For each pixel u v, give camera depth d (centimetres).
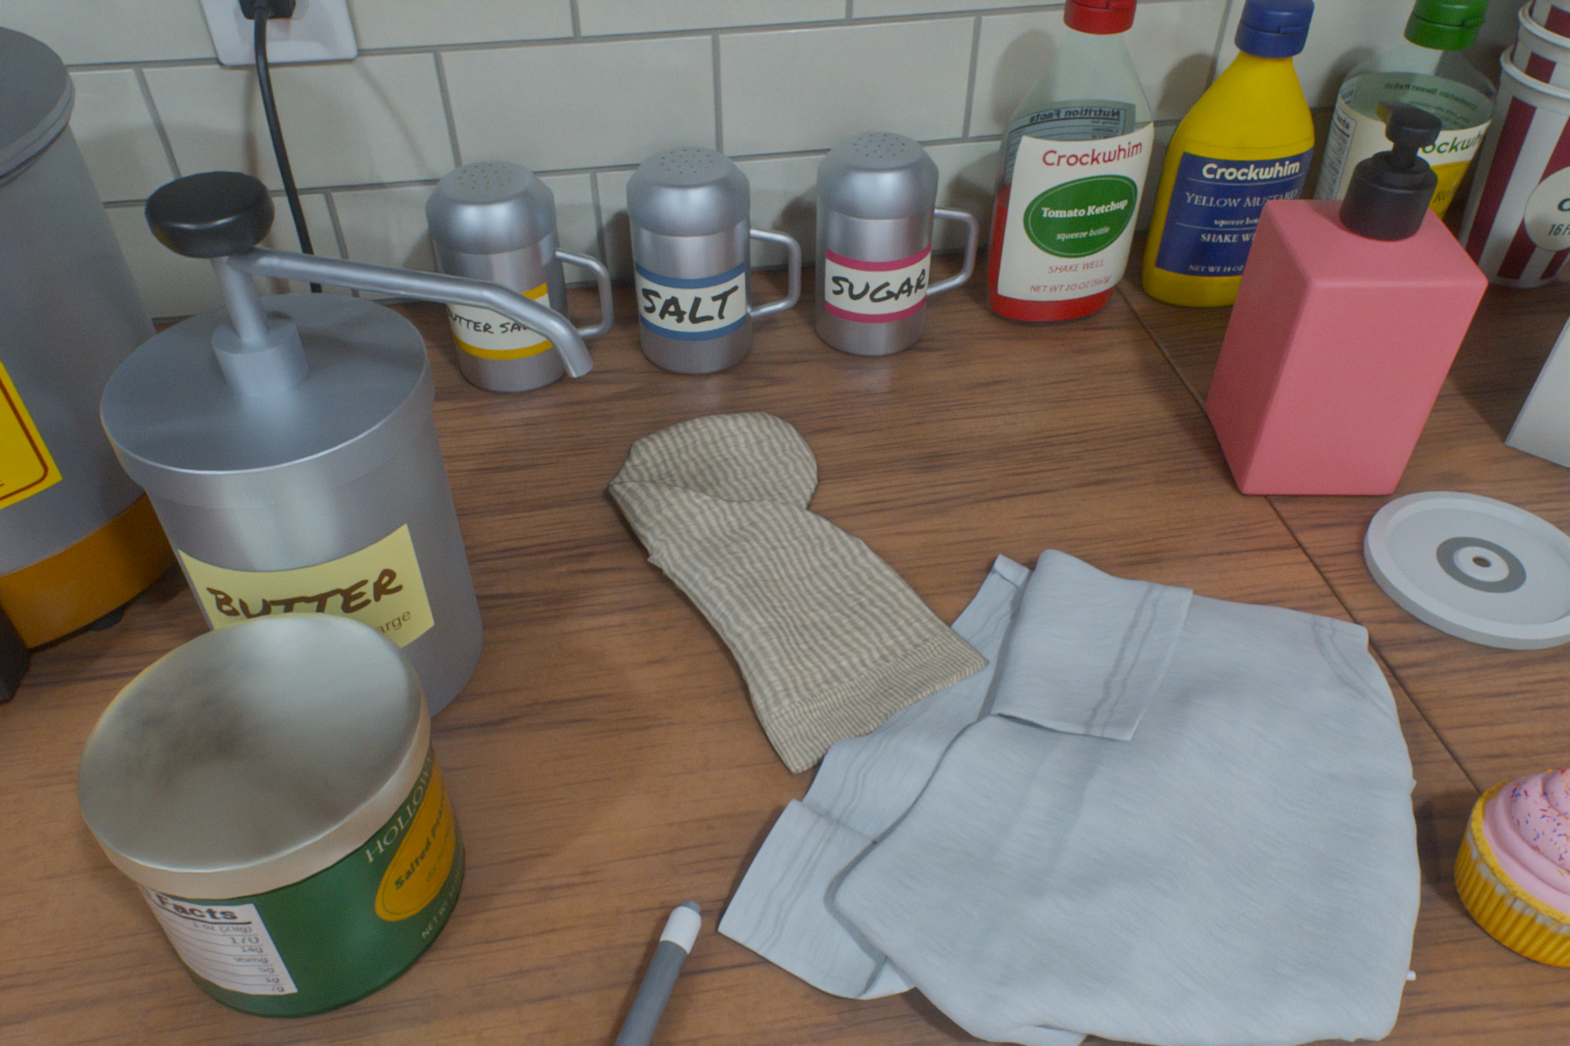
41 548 51.5
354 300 48.2
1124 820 44.5
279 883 37.2
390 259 74.4
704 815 48.7
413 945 43.4
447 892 44.6
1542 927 42.7
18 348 47.4
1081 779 46.2
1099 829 44.5
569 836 48.0
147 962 44.3
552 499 62.8
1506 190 74.0
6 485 49.2
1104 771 46.2
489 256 63.5
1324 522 61.4
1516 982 43.7
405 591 47.3
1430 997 43.2
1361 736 48.0
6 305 46.5
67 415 50.1
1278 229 58.0
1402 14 75.2
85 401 50.7
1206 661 52.1
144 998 43.3
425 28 66.0
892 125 74.2
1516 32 77.4
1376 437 59.9
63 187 48.4
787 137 73.5
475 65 67.7
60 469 50.7
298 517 42.7
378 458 42.9
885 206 65.4
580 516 61.8
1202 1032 39.6
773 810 48.8
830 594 57.0
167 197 39.7
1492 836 44.0
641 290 68.5
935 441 66.3
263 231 40.0
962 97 73.8
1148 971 40.7
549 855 47.4
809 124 73.2
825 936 44.1
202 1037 42.3
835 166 66.2
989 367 71.3
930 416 67.9
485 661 54.7
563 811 48.8
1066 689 51.5
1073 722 49.3
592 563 59.3
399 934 42.4
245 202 39.5
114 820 37.5
